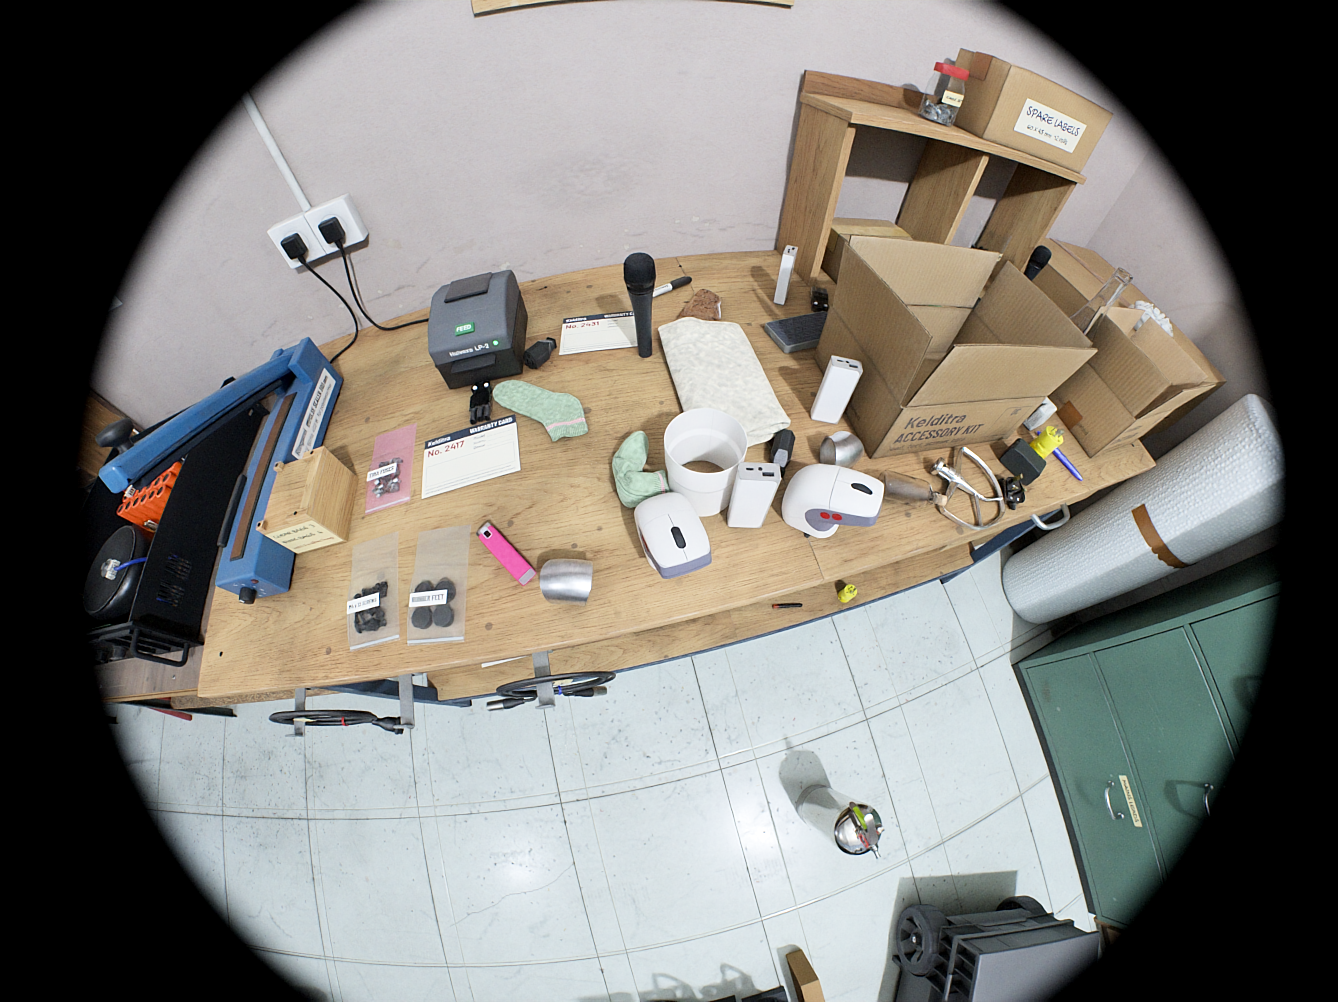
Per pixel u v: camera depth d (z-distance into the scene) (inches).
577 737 44.08
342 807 37.22
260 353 25.98
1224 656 18.79
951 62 18.26
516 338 23.28
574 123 20.60
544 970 30.41
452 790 40.03
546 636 16.99
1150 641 26.25
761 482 15.88
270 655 15.61
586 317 27.23
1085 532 37.39
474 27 13.61
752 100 21.16
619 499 20.22
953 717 44.35
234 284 20.18
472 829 38.01
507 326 21.37
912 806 39.44
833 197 22.99
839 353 22.13
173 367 22.32
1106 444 20.82
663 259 31.57
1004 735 42.60
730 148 24.35
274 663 15.44
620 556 18.81
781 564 18.68
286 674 15.25
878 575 45.28
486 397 22.85
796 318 26.70
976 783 40.01
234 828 32.92
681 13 15.43
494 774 41.41
